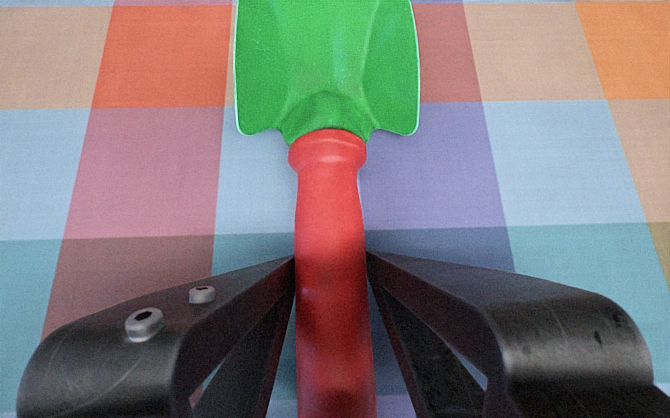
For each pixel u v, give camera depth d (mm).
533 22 158
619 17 160
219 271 120
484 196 131
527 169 135
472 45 153
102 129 136
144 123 137
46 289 117
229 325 53
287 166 133
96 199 127
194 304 51
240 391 70
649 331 117
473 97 145
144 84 143
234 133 137
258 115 125
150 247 122
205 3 157
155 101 141
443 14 158
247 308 62
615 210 130
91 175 130
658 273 123
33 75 143
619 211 130
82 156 132
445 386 69
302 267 98
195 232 124
